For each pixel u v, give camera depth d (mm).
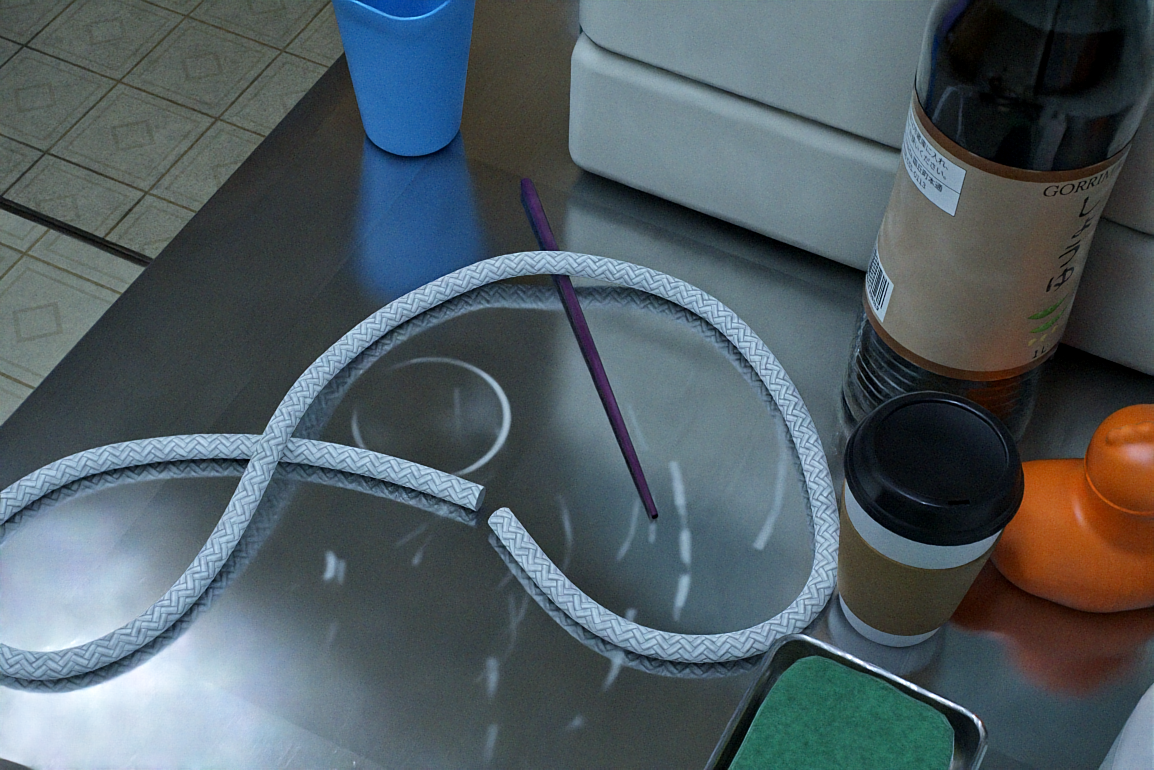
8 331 1888
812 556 714
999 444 621
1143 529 665
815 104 743
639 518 724
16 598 691
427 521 720
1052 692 676
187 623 686
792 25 718
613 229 834
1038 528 677
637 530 720
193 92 2149
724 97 769
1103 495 660
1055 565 677
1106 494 657
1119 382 780
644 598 699
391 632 685
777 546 717
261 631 684
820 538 708
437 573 704
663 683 674
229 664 674
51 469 719
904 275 678
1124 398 774
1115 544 672
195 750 650
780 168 779
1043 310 672
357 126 876
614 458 744
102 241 1978
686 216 841
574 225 835
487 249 823
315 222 832
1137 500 648
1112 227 721
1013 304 663
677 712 666
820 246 803
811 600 687
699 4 733
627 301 804
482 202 843
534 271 799
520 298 803
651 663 679
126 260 1961
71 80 2158
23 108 2122
